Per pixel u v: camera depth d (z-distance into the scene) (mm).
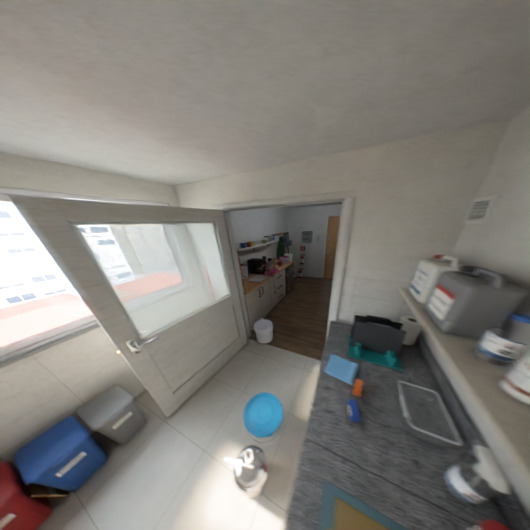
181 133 663
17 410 899
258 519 833
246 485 811
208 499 899
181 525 823
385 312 1186
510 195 600
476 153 711
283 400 1391
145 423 1261
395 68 412
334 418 675
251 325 2190
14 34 314
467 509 454
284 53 366
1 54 348
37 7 278
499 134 666
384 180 873
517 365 358
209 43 341
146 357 1065
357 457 561
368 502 471
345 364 919
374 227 985
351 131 692
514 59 399
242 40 338
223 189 1293
